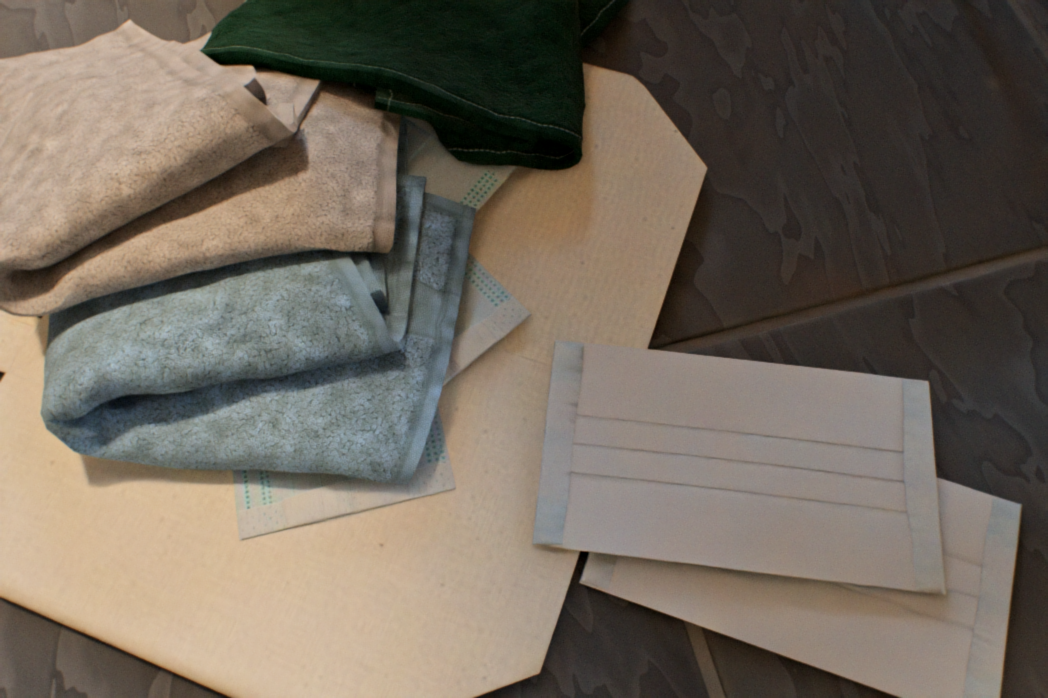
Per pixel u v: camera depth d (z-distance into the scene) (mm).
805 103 454
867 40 471
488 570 350
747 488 359
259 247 349
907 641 339
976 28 473
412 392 360
